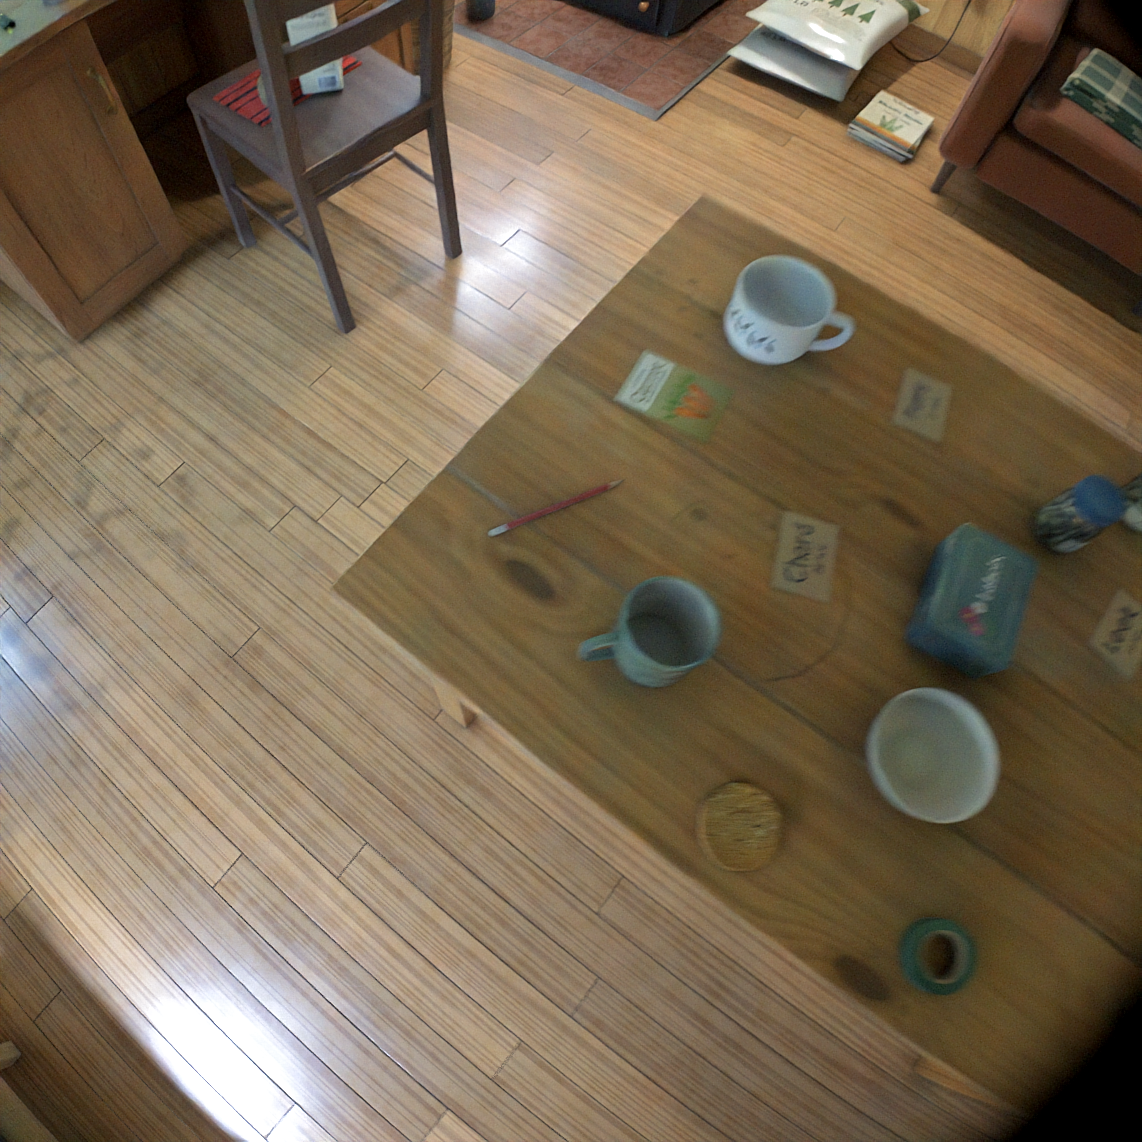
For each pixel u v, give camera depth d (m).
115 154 1.487
